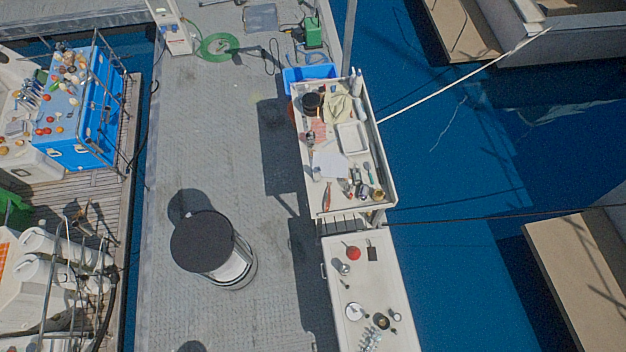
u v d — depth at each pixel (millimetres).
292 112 3695
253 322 2850
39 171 3253
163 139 3665
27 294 2306
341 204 2372
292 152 3582
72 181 3452
